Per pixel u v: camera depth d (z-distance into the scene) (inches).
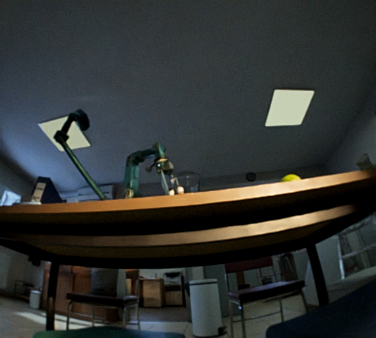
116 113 80.65
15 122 73.06
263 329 51.18
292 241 35.82
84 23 45.85
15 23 36.59
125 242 16.02
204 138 99.84
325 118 90.26
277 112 86.14
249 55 62.21
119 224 17.26
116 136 92.73
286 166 129.28
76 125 82.32
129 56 59.44
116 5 43.31
